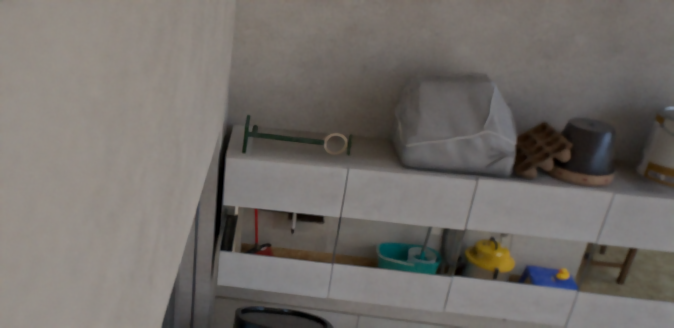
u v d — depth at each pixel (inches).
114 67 20.75
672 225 64.90
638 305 69.23
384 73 74.12
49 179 15.52
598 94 71.19
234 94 78.20
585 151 65.78
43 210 15.31
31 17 13.39
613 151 66.43
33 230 14.76
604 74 70.20
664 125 66.10
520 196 66.26
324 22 72.81
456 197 67.46
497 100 66.67
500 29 70.02
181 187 40.96
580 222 66.37
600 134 65.01
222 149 75.76
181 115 37.64
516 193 66.19
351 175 68.38
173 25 31.58
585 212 65.83
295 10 72.79
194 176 48.02
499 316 72.63
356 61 74.07
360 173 68.12
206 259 76.60
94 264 20.69
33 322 15.39
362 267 72.92
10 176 13.11
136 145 25.49
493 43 70.75
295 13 72.93
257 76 76.77
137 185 26.50
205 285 78.22
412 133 67.21
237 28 74.74
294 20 73.27
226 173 70.74
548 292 70.35
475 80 67.84
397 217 69.56
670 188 66.59
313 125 78.20
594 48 69.26
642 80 69.82
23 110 13.46
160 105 30.13
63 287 17.55
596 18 67.98
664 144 66.22
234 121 79.68
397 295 73.69
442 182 67.02
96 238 20.62
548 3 68.14
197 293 78.93
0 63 12.10
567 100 72.01
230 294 90.82
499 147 65.97
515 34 69.98
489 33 70.38
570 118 72.78
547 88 71.82
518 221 67.45
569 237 67.26
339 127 77.76
